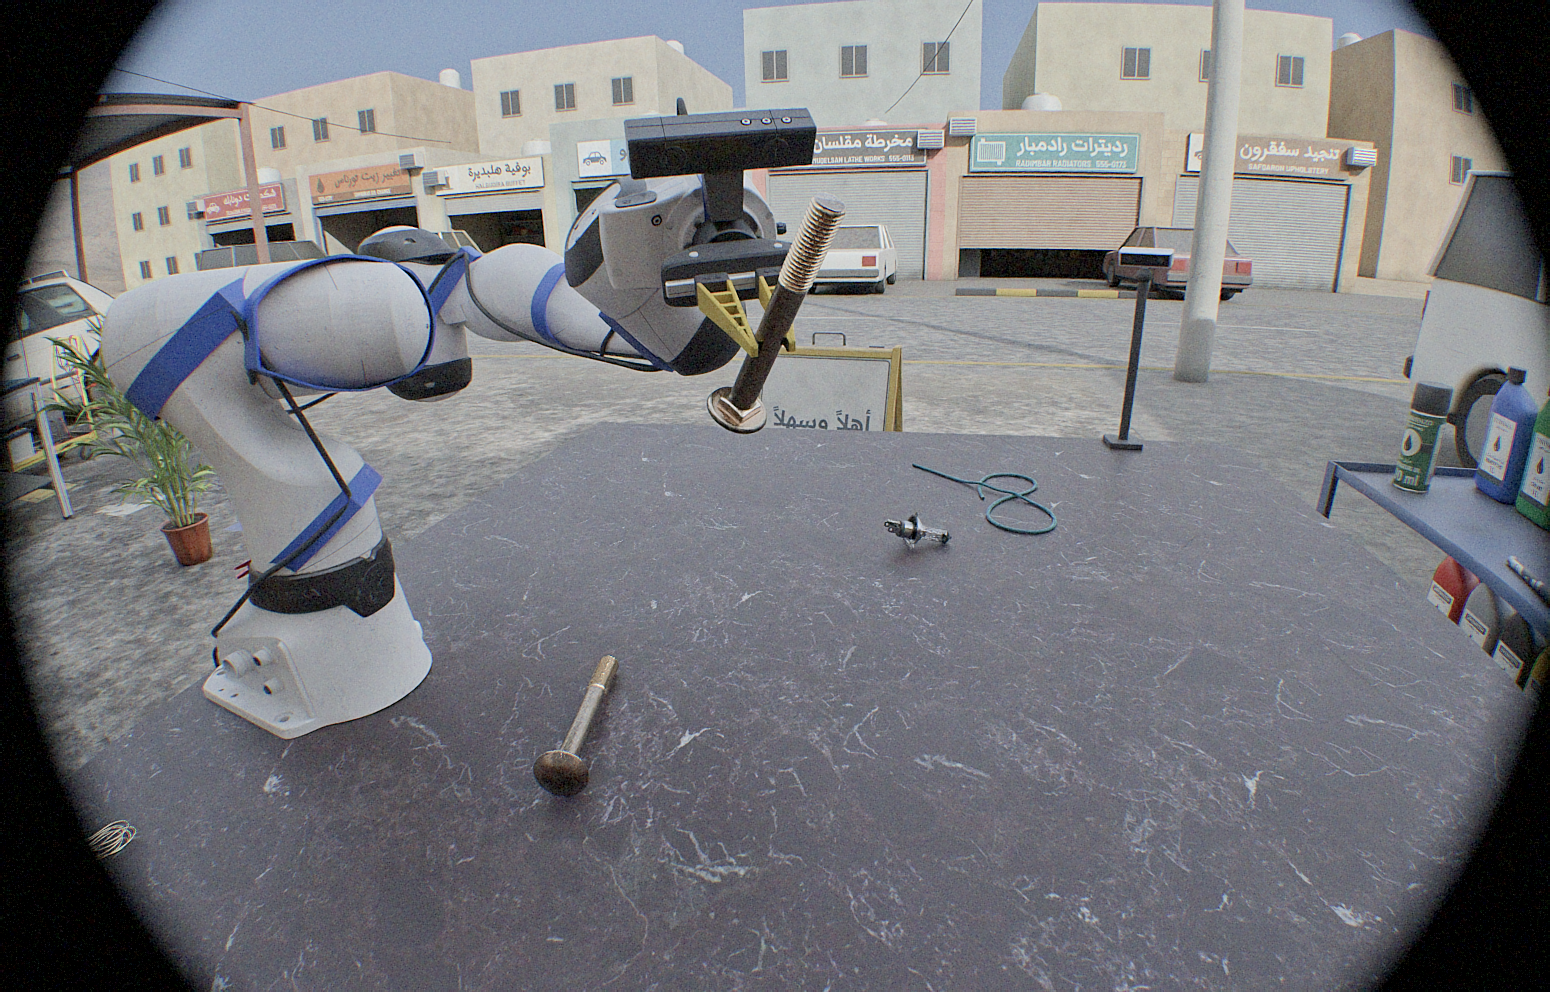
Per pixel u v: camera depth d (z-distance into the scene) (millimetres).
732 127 429
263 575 519
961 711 576
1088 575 798
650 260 503
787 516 985
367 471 571
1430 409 1040
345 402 5686
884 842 450
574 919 395
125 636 2156
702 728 563
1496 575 761
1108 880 410
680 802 487
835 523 958
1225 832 436
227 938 355
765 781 506
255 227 6289
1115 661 635
